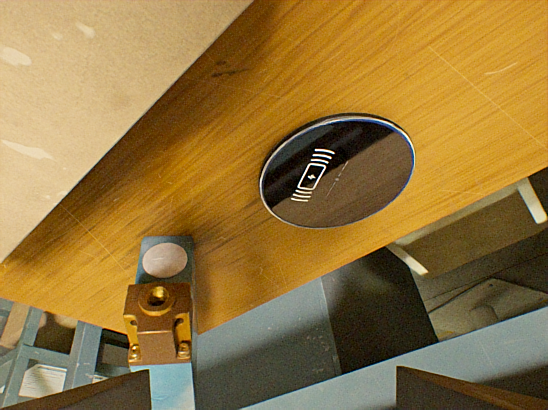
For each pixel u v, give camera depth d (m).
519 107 0.223
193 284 0.280
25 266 0.297
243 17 0.171
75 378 0.813
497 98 0.216
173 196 0.253
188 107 0.203
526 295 2.167
